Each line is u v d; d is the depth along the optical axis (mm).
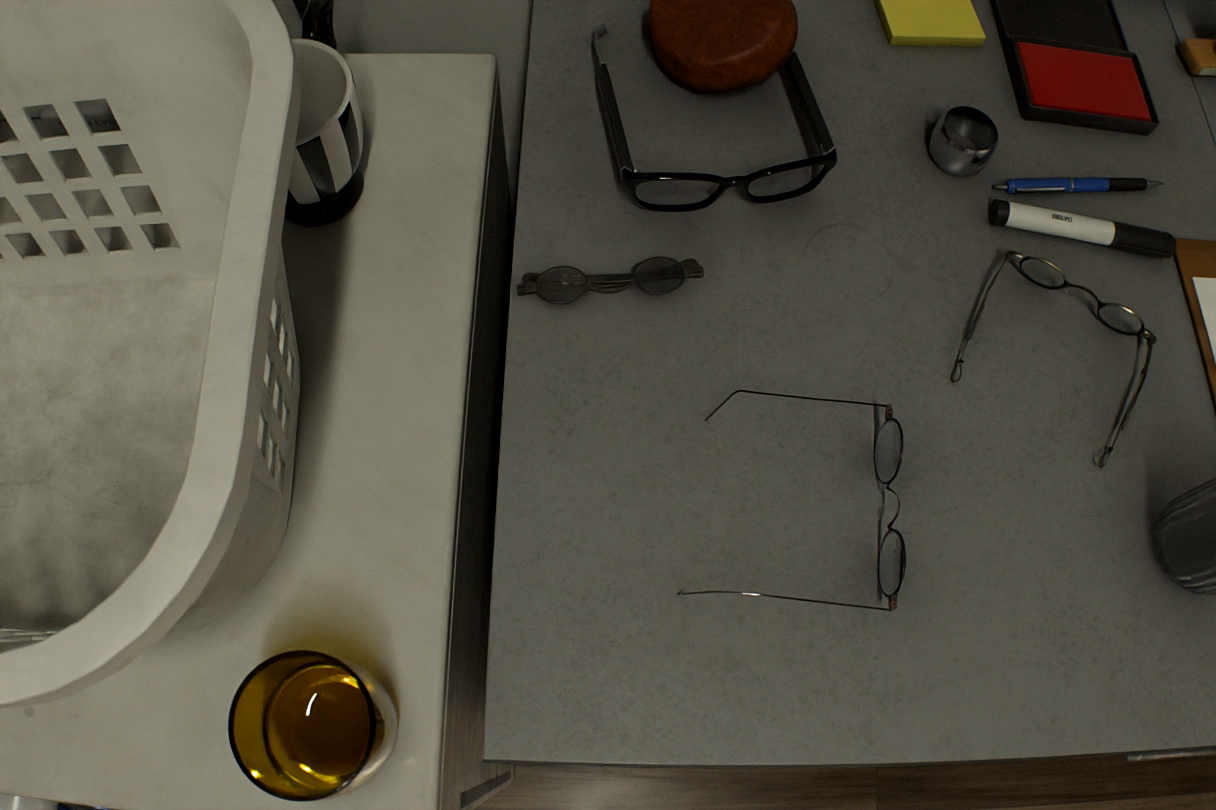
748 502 511
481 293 671
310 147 537
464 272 625
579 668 478
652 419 527
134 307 608
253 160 360
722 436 524
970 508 512
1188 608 492
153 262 594
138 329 602
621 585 493
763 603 491
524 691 473
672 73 598
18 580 540
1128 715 470
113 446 573
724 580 495
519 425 524
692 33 571
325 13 588
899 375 540
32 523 553
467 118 671
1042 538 506
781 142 597
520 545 500
